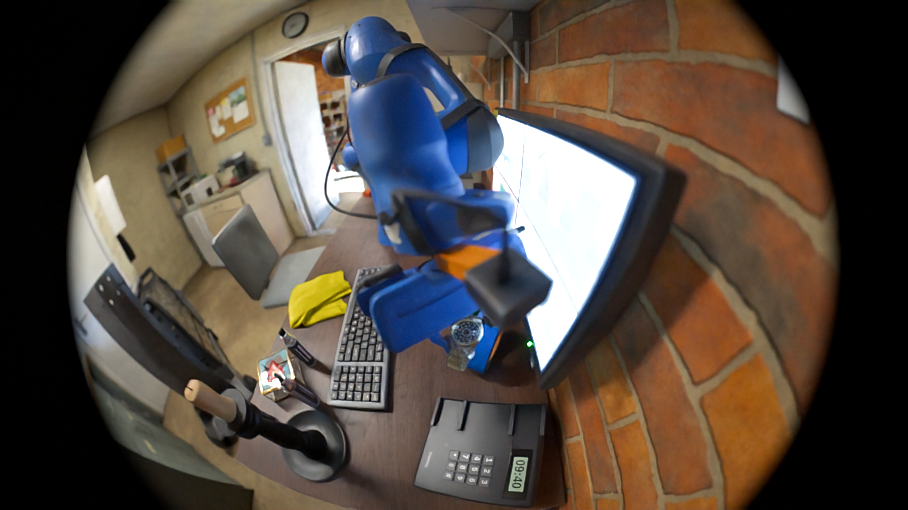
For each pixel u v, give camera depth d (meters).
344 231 0.918
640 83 0.127
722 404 0.060
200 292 1.575
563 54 0.238
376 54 0.244
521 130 0.282
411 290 0.225
